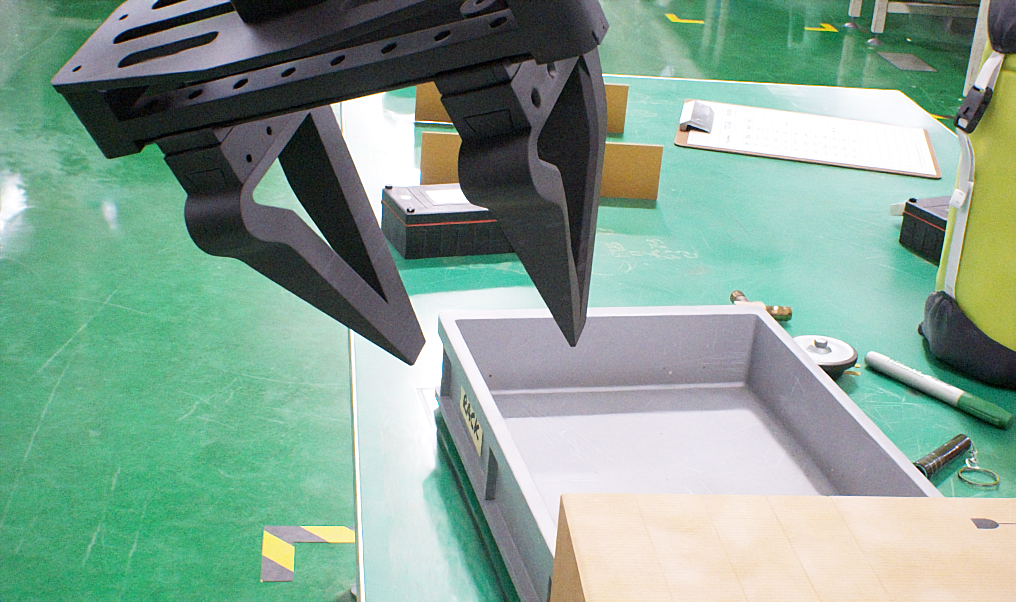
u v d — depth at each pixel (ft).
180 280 11.053
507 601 3.028
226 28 1.220
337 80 1.194
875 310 4.646
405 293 1.450
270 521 8.134
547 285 1.293
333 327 10.527
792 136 6.326
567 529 2.018
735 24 21.138
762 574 1.942
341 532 8.091
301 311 10.731
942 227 5.057
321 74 1.196
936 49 20.783
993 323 4.114
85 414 9.053
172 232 11.922
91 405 9.164
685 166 5.850
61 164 13.181
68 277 10.923
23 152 13.387
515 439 3.609
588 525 2.016
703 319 3.895
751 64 18.982
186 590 7.480
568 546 2.005
